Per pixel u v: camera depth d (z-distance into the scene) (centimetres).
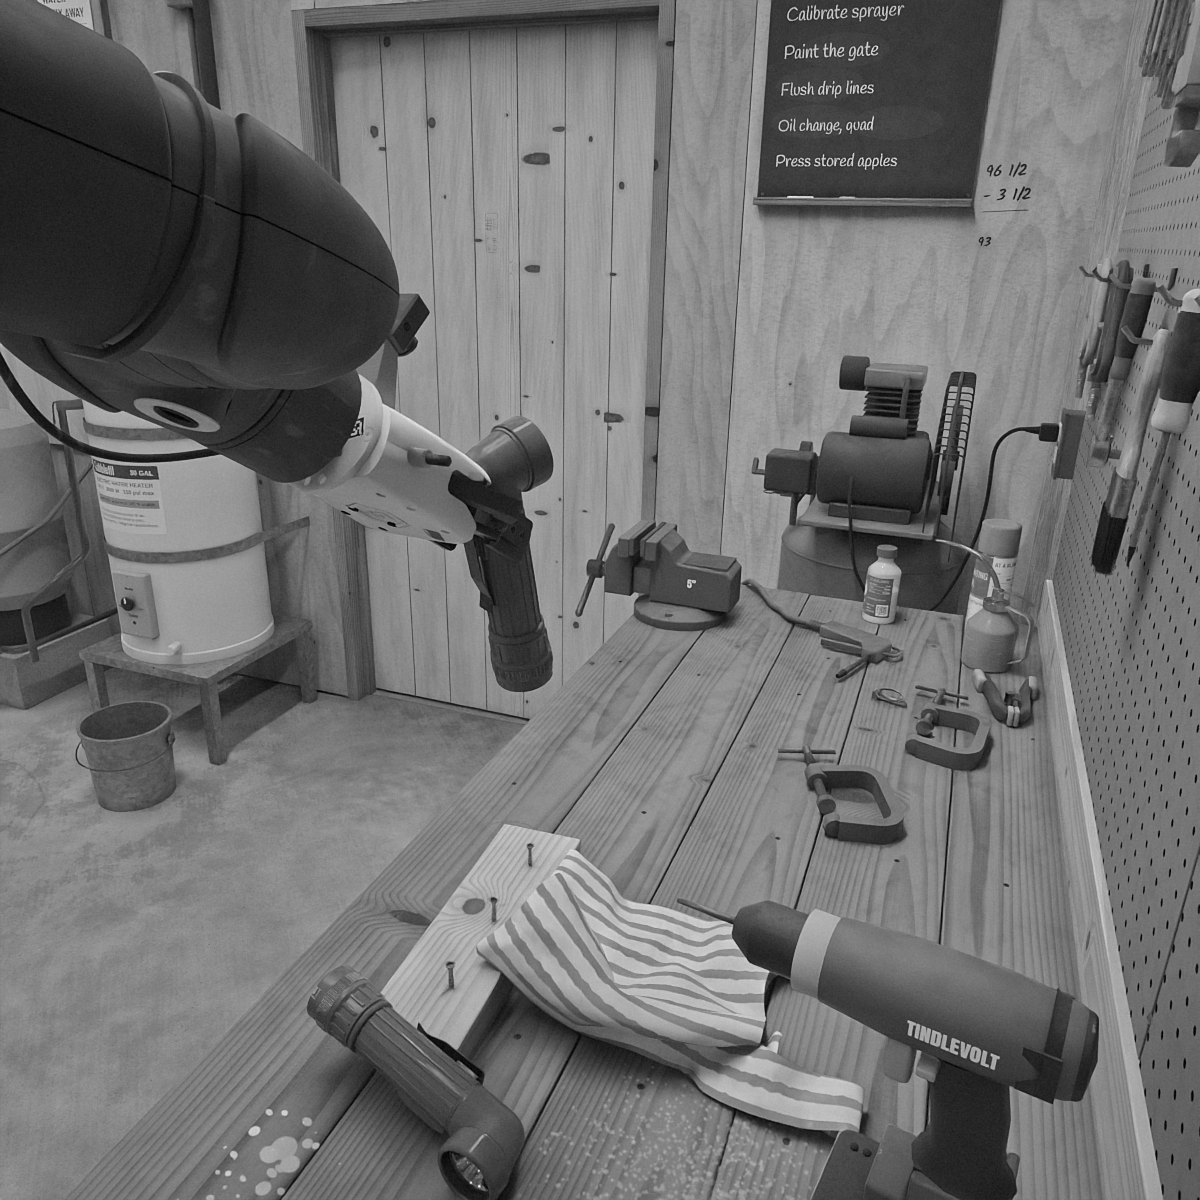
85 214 24.8
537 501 295.8
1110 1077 72.6
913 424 210.4
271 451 49.3
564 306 272.3
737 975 87.2
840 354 241.0
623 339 269.4
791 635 166.2
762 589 182.2
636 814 113.8
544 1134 73.1
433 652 329.1
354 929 94.0
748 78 228.0
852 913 97.8
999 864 106.1
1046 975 90.1
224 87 277.2
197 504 277.5
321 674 337.9
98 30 285.7
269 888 239.6
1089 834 96.1
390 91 269.9
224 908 232.2
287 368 34.1
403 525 60.2
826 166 227.1
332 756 300.2
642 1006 78.2
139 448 267.7
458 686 330.0
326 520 315.1
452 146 268.7
